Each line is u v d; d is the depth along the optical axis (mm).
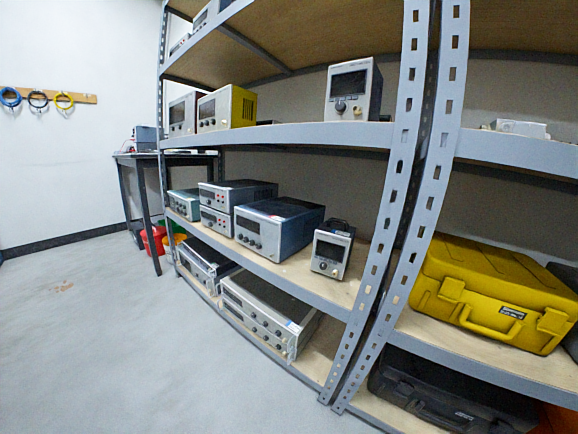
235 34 492
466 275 285
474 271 278
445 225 570
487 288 262
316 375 529
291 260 565
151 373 525
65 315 624
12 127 725
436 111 212
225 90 518
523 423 204
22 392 279
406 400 389
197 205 787
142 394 446
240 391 534
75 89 1014
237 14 414
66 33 805
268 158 997
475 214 503
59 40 788
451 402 312
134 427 346
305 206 678
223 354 669
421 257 267
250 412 470
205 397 493
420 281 352
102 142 1323
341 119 344
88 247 1242
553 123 310
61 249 1123
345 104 329
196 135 592
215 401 486
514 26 250
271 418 458
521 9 202
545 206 364
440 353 267
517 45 298
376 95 331
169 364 578
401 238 674
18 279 699
